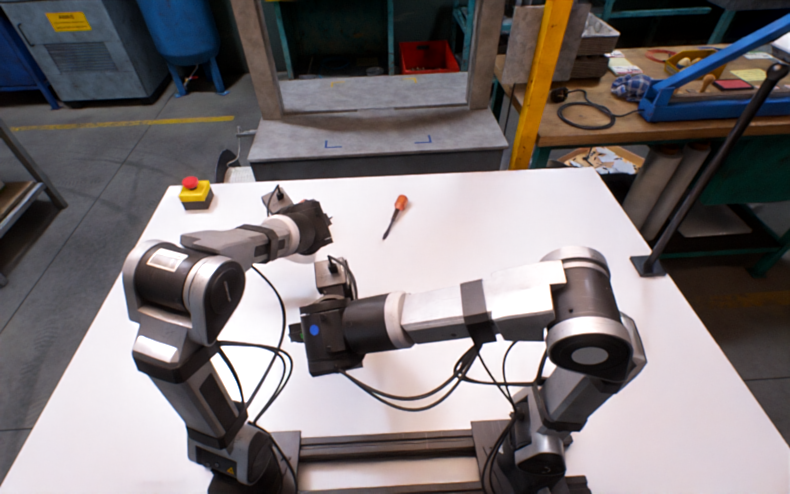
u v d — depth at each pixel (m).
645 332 0.827
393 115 1.469
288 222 0.521
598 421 0.704
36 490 0.650
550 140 1.259
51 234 2.246
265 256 0.472
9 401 1.568
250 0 1.192
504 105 3.188
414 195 1.163
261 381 0.534
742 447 0.669
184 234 0.401
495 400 0.735
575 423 0.446
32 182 2.232
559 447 0.474
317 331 0.409
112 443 0.698
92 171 2.676
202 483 0.651
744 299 1.821
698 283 1.892
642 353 0.353
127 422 0.723
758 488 0.627
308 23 3.459
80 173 2.663
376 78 1.701
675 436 0.684
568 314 0.313
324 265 0.548
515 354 0.799
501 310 0.332
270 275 0.961
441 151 1.311
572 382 0.406
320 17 3.431
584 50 1.416
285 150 1.320
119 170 2.677
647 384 0.749
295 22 3.416
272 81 1.368
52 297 1.929
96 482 0.656
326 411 0.728
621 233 1.032
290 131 1.406
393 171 1.369
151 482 0.654
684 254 1.770
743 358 1.620
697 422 0.699
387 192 1.176
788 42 0.589
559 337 0.306
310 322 0.413
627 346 0.298
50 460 0.681
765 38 1.130
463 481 0.644
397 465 0.662
